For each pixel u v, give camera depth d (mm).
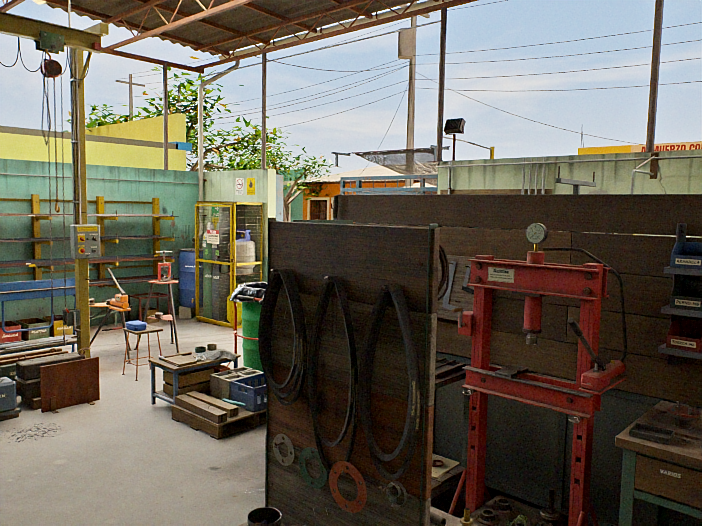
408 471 1379
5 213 7617
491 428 3655
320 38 7768
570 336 3258
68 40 5342
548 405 2942
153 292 9342
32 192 7964
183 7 8126
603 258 3115
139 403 5389
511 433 3565
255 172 8936
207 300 8986
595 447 3229
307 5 7836
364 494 1453
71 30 5355
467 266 3567
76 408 5225
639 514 3094
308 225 1558
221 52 9957
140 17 8593
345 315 1453
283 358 1657
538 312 3002
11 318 7895
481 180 6376
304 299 1585
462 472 3622
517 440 3541
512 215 3449
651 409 2814
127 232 8996
